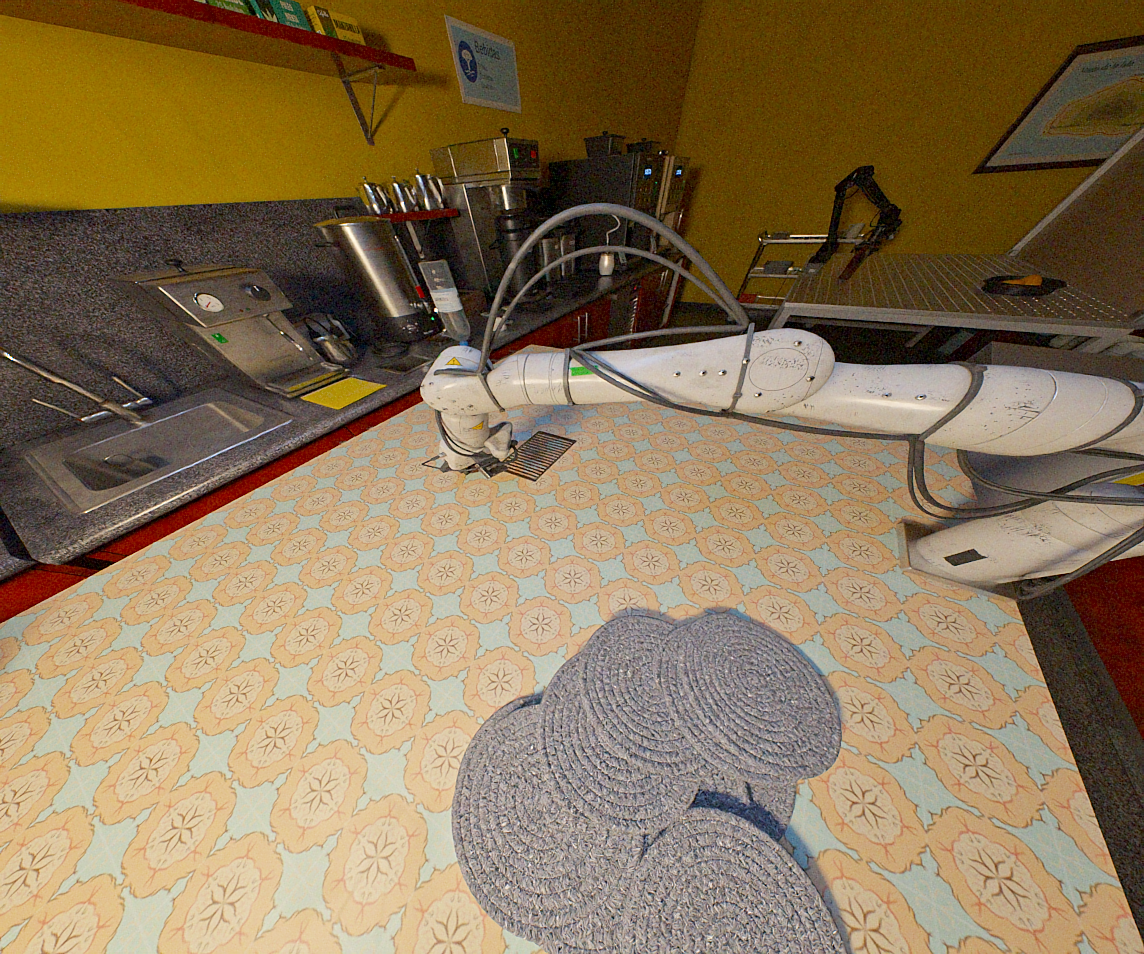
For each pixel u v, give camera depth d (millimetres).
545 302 1441
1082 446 230
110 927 258
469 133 1331
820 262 1930
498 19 1224
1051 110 1971
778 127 2495
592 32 1592
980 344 2169
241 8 692
